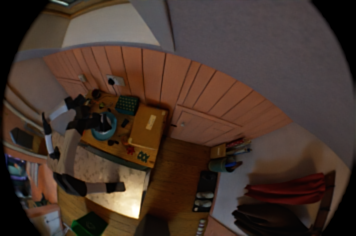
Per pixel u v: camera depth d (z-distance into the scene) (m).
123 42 0.271
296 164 0.404
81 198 0.817
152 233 0.637
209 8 0.068
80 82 0.639
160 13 0.091
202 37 0.161
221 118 0.797
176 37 0.197
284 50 0.066
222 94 0.560
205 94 0.597
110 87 0.699
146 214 1.015
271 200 0.437
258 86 0.338
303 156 0.359
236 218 0.673
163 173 1.341
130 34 0.249
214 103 0.653
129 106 0.702
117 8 0.182
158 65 0.468
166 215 1.098
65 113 0.953
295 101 0.190
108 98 0.767
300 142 0.422
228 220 0.808
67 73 0.529
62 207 0.527
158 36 0.192
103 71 0.534
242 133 0.955
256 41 0.093
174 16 0.105
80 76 0.543
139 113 0.666
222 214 0.962
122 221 0.894
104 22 0.205
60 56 0.323
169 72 0.501
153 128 0.651
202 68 0.438
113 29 0.229
